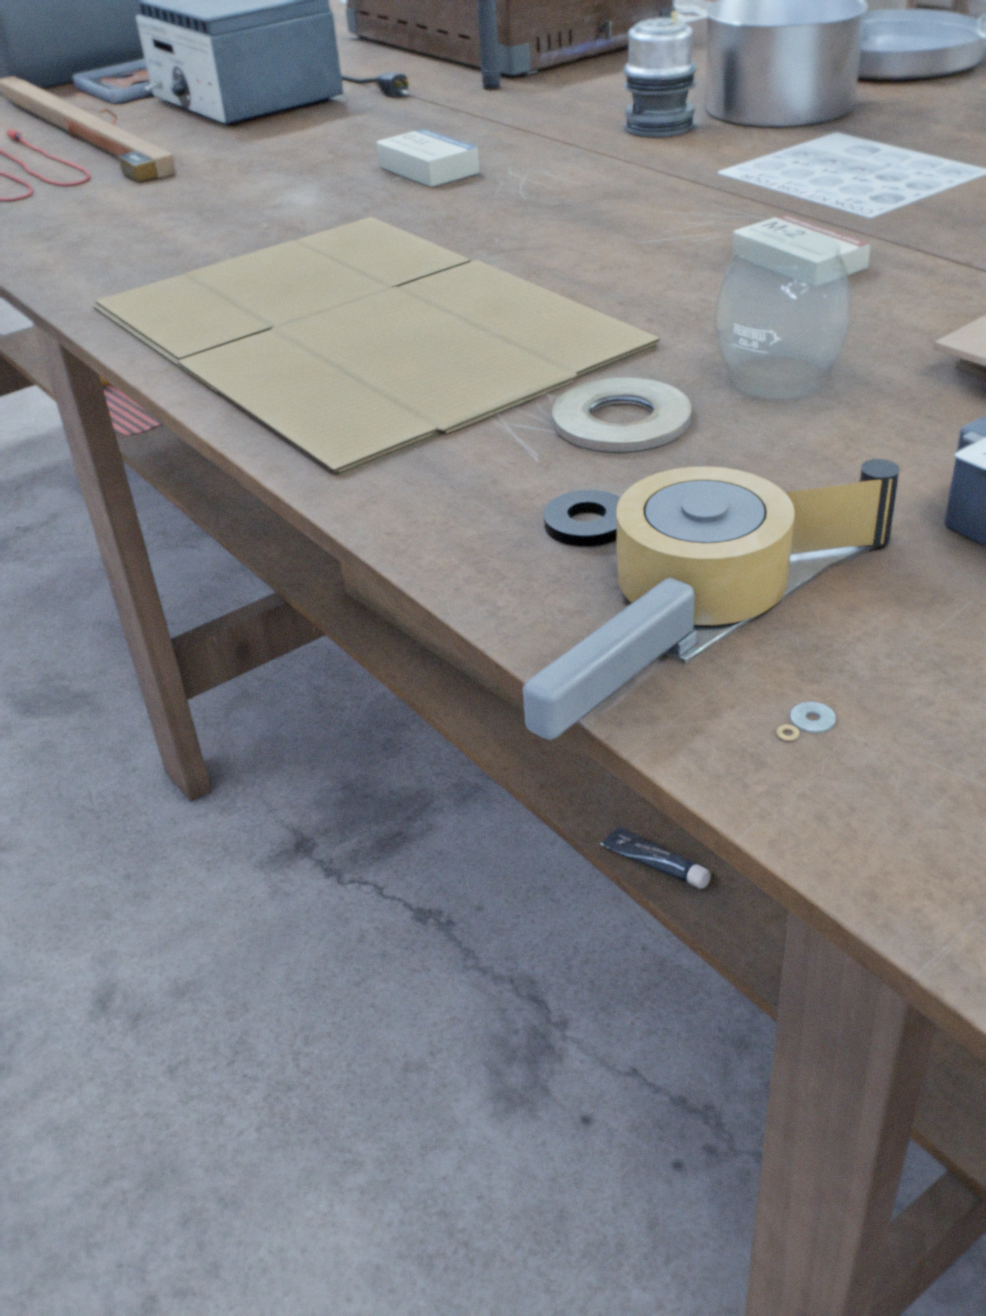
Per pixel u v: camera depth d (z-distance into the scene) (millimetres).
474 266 1269
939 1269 1143
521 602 822
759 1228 971
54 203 1539
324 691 2149
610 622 722
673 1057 1547
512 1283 1342
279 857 1852
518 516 906
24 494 2750
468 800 1921
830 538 832
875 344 1090
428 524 905
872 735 702
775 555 769
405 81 1812
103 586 2445
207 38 1679
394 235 1354
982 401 997
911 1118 805
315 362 1114
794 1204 910
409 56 2017
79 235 1441
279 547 2010
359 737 2050
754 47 1547
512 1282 1343
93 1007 1660
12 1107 1549
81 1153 1494
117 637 2310
